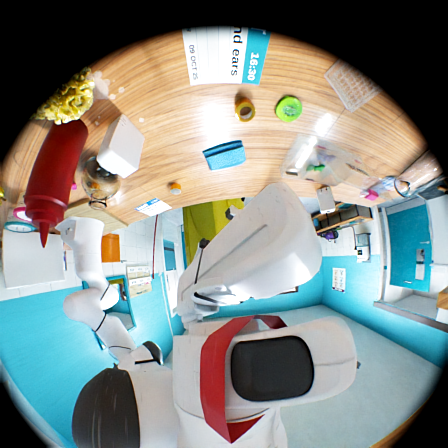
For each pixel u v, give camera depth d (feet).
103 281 1.145
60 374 0.878
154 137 0.401
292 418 1.809
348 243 5.637
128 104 0.173
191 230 4.395
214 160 0.651
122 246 3.567
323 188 0.926
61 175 0.165
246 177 0.921
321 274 8.913
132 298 3.911
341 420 1.113
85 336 1.817
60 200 0.195
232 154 0.600
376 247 3.542
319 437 0.999
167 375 0.333
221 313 10.286
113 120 0.211
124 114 0.209
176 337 0.221
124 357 0.951
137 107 0.203
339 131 0.274
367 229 3.937
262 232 0.236
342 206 4.816
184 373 0.165
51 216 0.184
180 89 0.180
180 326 7.648
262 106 0.272
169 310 6.592
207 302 0.402
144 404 0.188
